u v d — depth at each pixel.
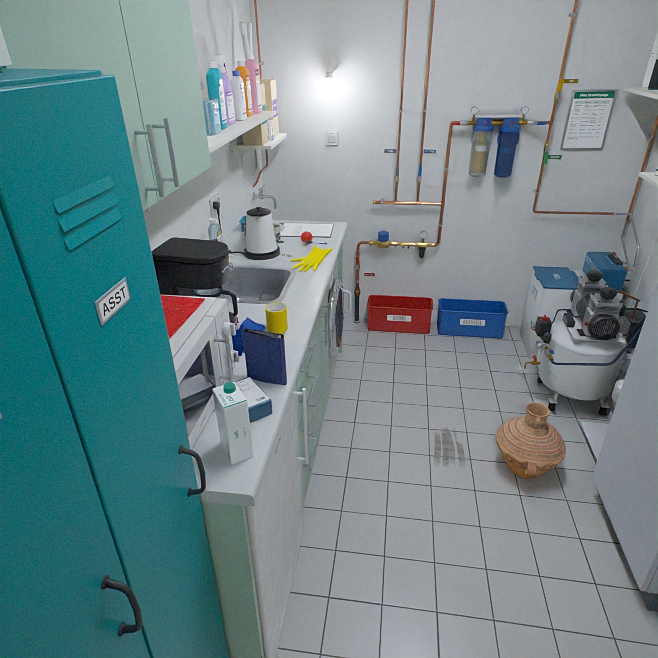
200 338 1.329
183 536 1.131
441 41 2.882
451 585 1.965
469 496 2.336
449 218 3.363
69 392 0.702
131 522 0.896
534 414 2.371
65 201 0.668
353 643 1.786
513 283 3.523
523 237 3.357
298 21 2.933
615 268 2.984
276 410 1.478
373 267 3.611
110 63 1.069
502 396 2.974
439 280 3.589
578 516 2.239
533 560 2.056
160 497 1.003
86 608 0.779
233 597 1.423
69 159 0.674
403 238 3.475
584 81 2.883
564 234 3.311
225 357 1.536
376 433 2.709
